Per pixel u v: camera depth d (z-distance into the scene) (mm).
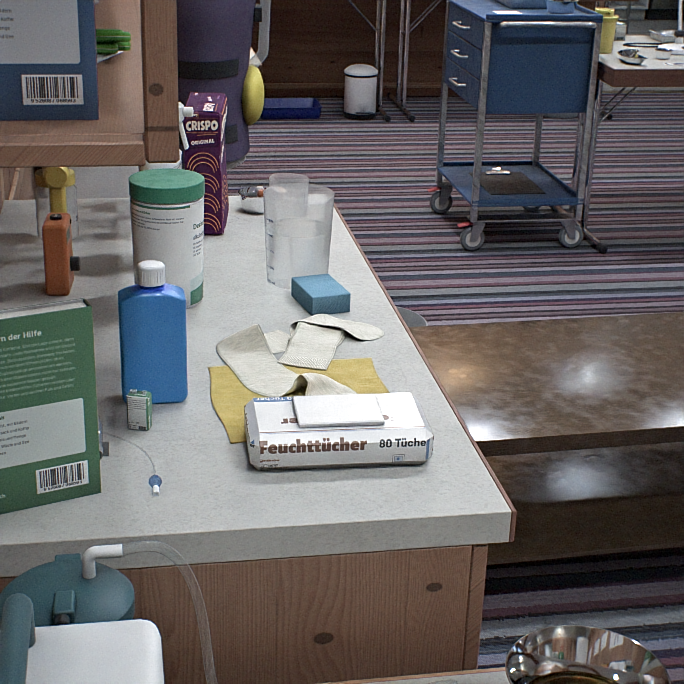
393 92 7653
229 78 2624
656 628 2669
